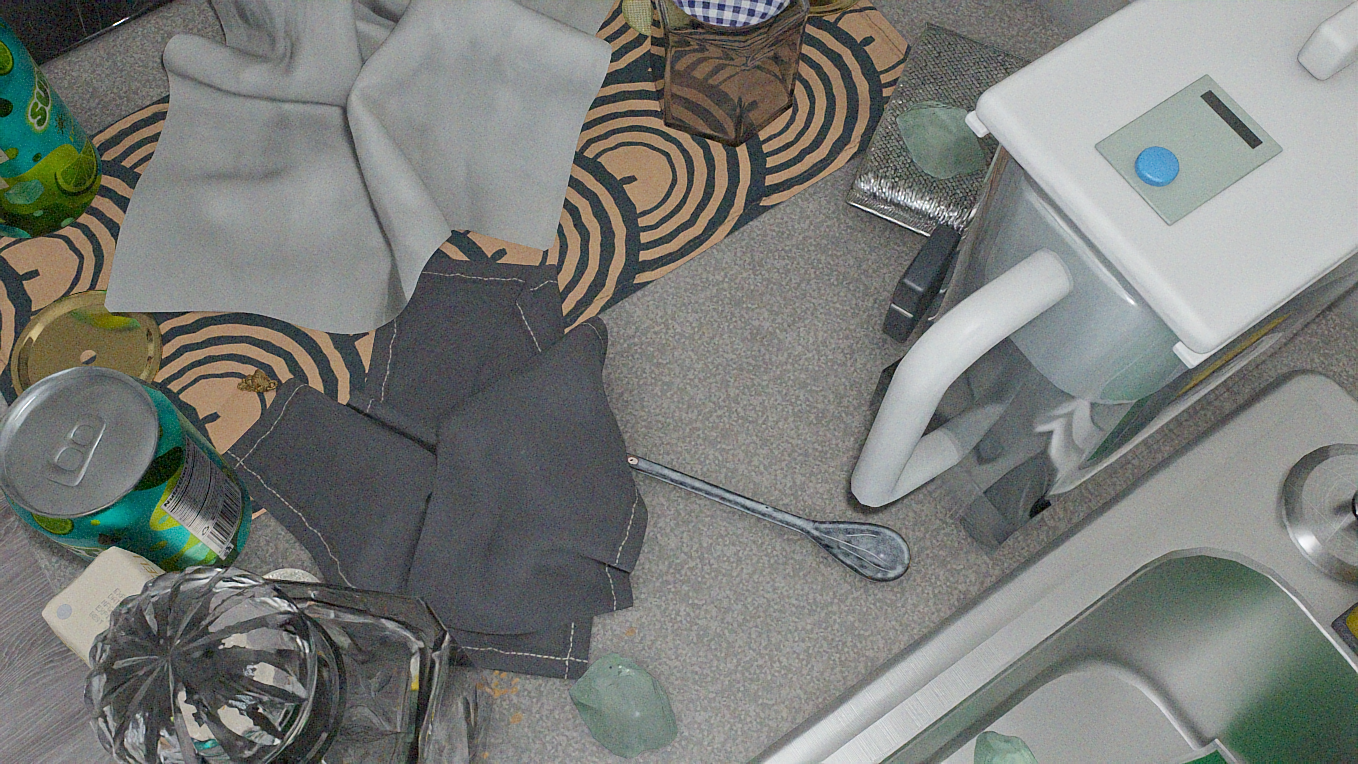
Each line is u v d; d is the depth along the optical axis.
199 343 0.607
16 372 0.596
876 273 0.632
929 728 0.546
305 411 0.579
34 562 1.485
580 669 0.550
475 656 0.549
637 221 0.639
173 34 0.677
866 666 0.556
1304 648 0.584
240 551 0.559
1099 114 0.371
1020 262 0.387
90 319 0.610
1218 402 0.609
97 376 0.481
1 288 0.616
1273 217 0.358
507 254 0.630
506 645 0.553
